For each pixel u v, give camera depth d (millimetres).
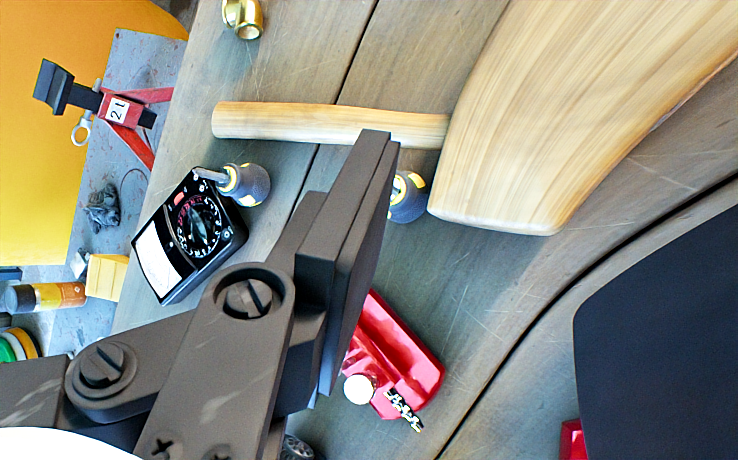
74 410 57
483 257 305
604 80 229
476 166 256
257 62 402
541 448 300
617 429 58
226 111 404
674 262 64
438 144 286
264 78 400
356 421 391
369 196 60
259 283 54
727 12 219
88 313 1095
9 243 1136
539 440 300
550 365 290
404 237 342
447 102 306
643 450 55
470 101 255
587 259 274
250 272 57
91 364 54
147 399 53
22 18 839
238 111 395
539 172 238
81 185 1040
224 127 410
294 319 56
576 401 286
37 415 56
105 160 970
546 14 239
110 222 971
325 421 411
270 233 421
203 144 458
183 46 782
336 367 69
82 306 1109
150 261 496
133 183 921
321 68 363
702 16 221
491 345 310
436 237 325
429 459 352
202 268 445
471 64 296
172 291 471
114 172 955
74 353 1164
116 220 960
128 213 944
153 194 517
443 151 268
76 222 1074
